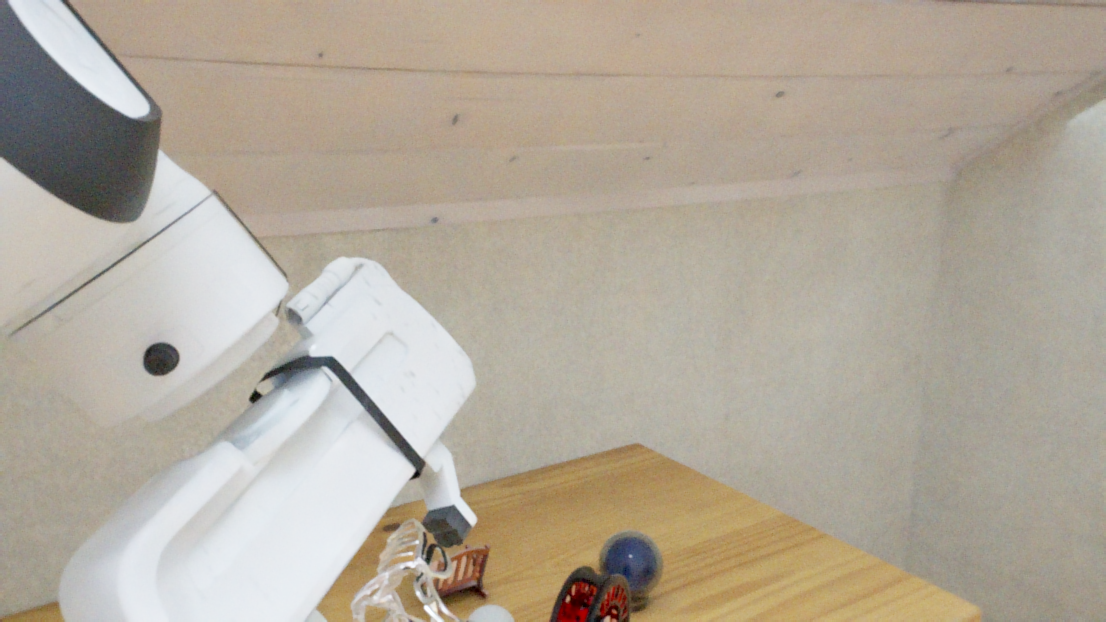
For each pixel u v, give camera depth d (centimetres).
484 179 99.1
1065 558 148.9
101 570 33.4
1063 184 141.8
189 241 35.2
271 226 91.1
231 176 82.5
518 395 113.7
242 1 63.4
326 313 43.7
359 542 40.0
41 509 86.1
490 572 92.6
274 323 38.9
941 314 158.9
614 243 117.3
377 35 71.0
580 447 121.3
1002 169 148.3
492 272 107.8
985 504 157.5
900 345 156.7
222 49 67.1
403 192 95.7
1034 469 150.4
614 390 122.6
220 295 35.5
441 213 101.3
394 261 100.3
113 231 28.0
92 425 86.9
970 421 157.4
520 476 114.8
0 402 82.5
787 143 119.0
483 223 105.7
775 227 133.6
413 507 106.1
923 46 106.5
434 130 86.4
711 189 123.7
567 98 89.2
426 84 79.1
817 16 91.6
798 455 147.7
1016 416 151.4
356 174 89.1
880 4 94.0
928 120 129.1
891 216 147.9
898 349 156.6
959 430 159.2
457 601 87.5
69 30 29.0
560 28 78.1
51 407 84.7
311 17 66.9
